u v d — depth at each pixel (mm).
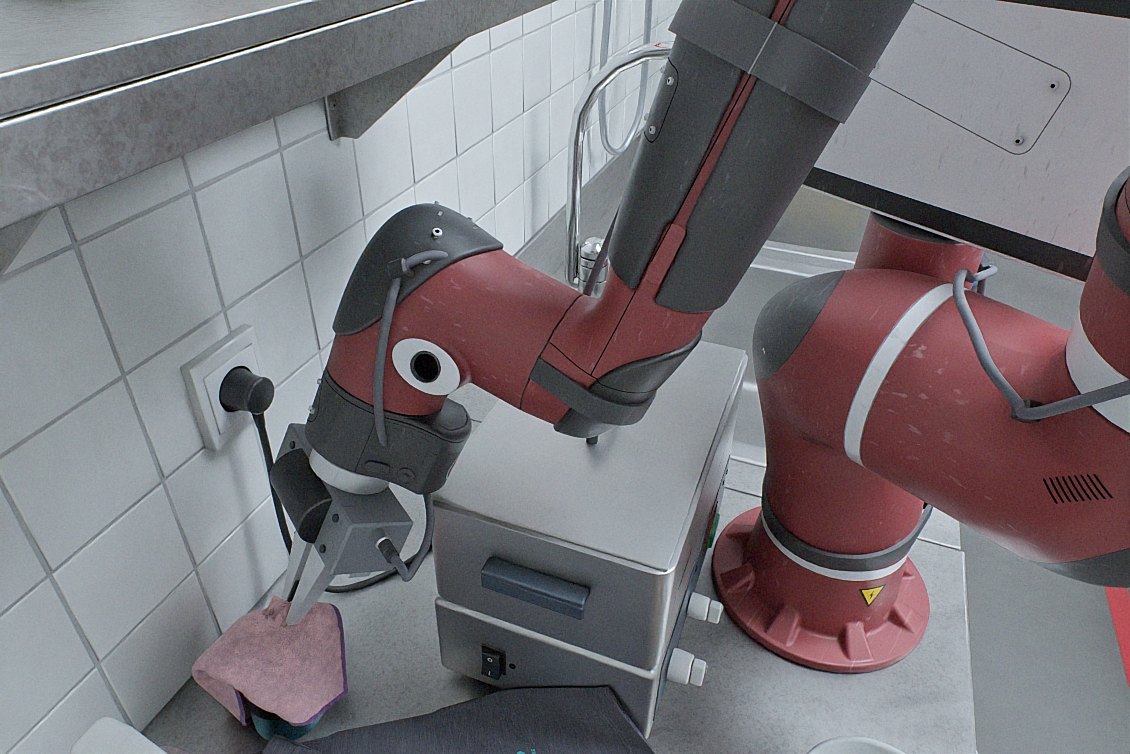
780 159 355
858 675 694
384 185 791
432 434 504
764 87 334
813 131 351
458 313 458
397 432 503
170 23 267
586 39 1243
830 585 686
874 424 478
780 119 342
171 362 577
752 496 882
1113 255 308
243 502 693
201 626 678
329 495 519
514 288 462
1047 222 472
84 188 240
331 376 501
